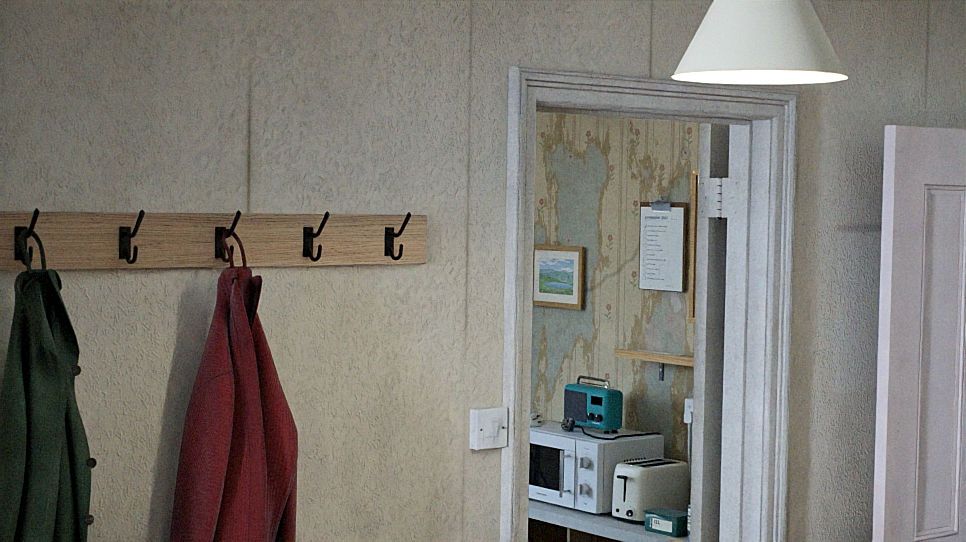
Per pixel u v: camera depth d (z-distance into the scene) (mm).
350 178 3169
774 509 4026
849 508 4245
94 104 2813
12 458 2597
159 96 2893
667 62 3724
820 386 4143
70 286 2801
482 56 3369
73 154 2793
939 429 4247
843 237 4173
